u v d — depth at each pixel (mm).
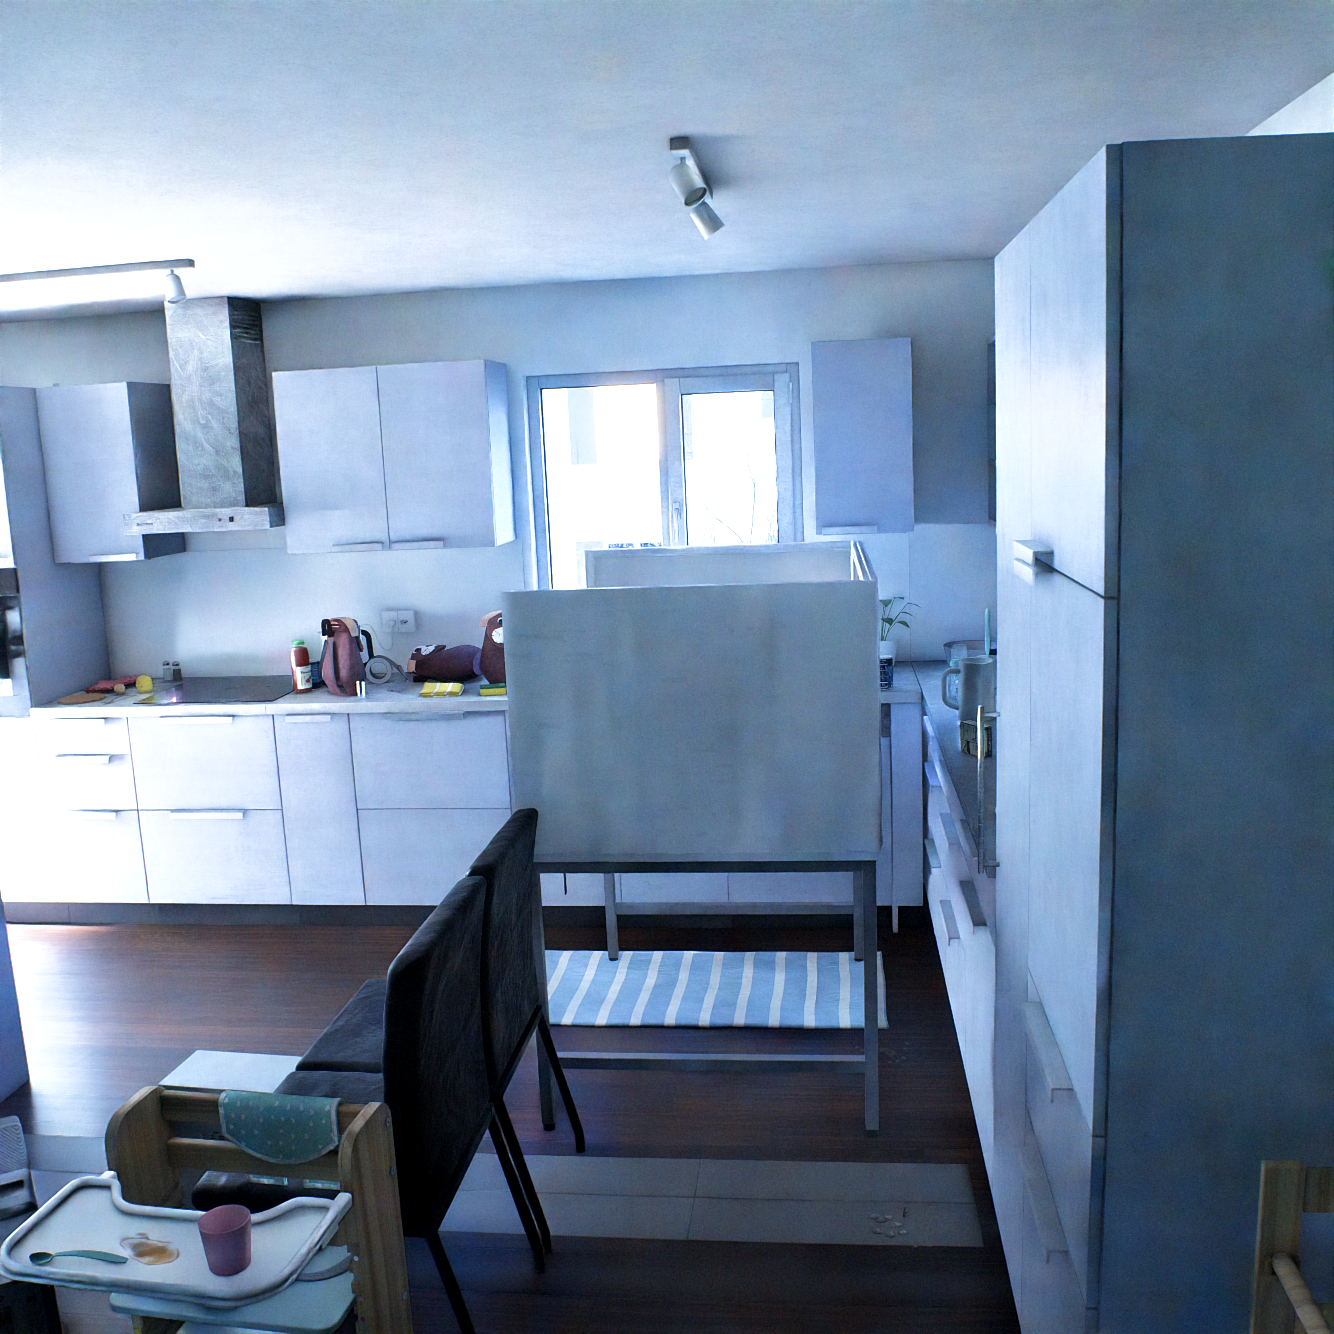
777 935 4812
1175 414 1576
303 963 4730
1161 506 1597
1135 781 1661
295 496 5022
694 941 4790
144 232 3498
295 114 2378
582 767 3283
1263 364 1553
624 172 3055
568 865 3351
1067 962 1927
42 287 4421
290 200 3182
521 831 3061
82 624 5388
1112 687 1644
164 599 5528
